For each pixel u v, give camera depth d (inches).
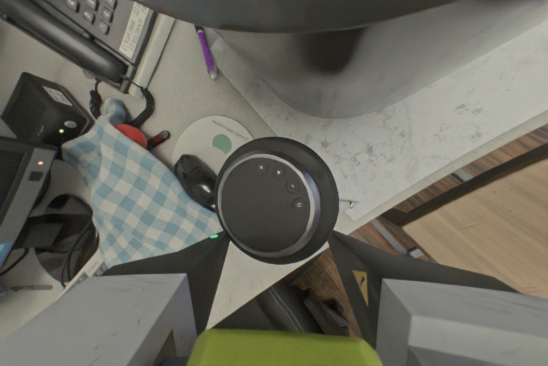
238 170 3.56
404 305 1.98
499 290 2.32
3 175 11.56
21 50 15.69
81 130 15.90
